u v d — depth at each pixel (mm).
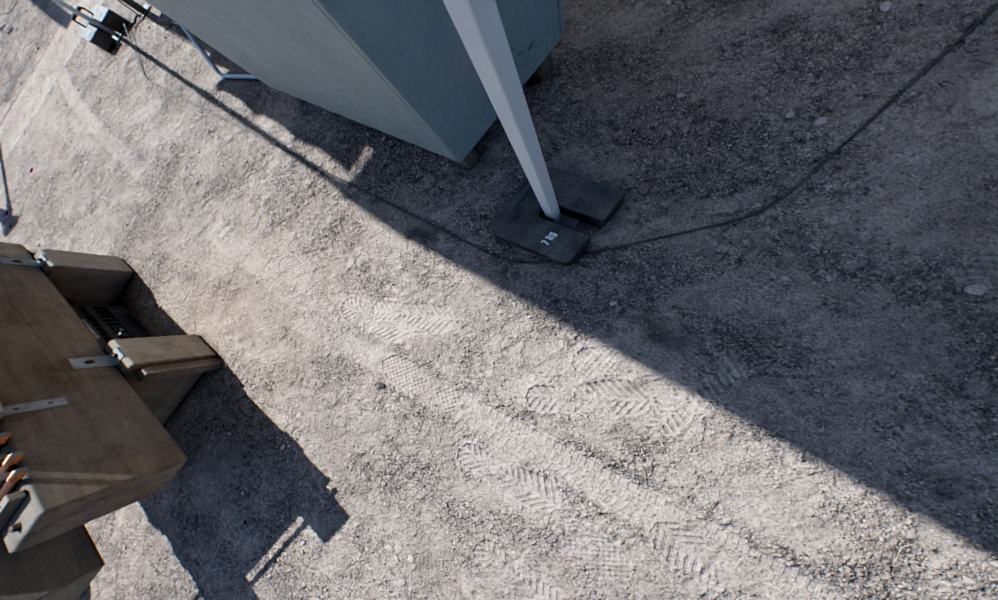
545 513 601
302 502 789
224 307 972
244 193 1006
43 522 496
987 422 432
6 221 1587
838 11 544
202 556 877
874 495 459
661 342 572
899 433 458
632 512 555
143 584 942
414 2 386
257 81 1053
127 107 1321
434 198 769
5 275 885
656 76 631
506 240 648
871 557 452
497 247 699
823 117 530
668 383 560
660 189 604
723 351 540
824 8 552
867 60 523
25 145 1624
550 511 598
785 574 480
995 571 414
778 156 548
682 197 589
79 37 1564
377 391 756
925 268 470
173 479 954
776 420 506
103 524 1039
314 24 374
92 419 642
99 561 709
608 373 594
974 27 481
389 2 366
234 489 868
